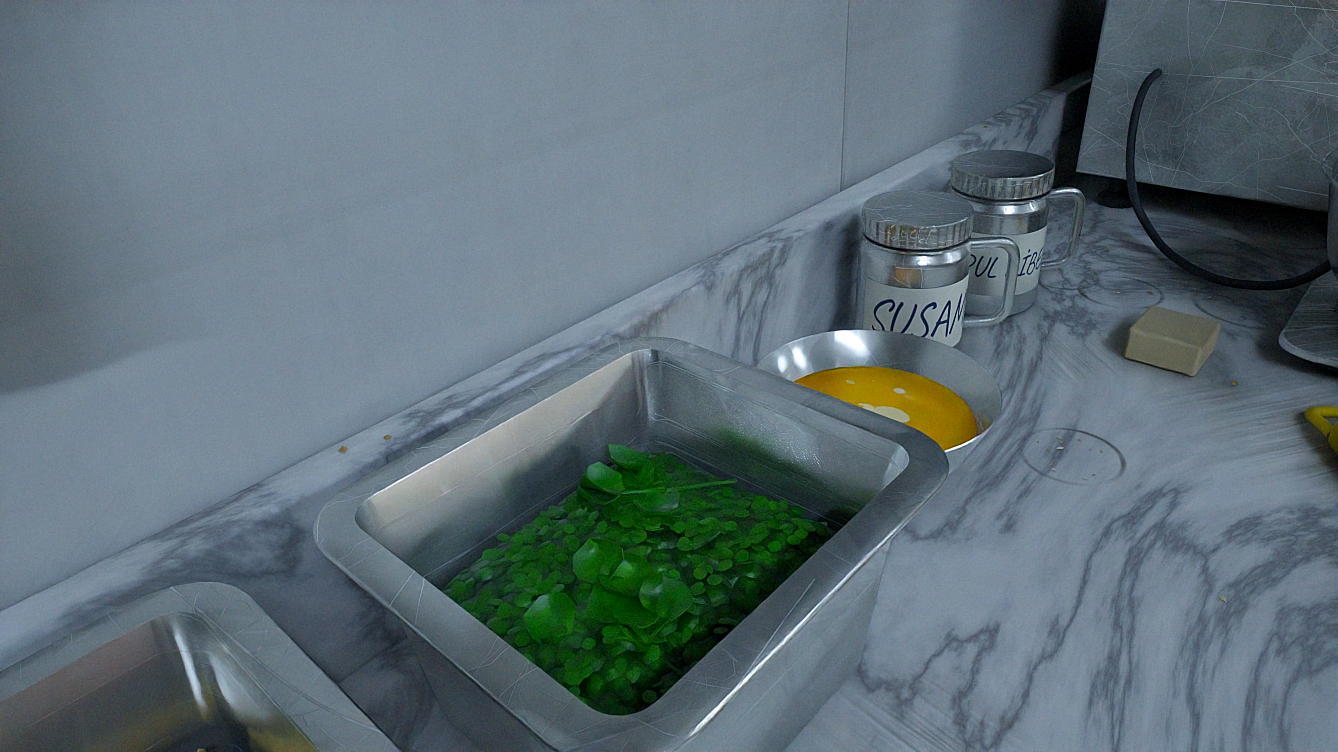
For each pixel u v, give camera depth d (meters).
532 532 0.337
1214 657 0.347
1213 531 0.409
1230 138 0.679
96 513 0.302
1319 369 0.526
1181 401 0.504
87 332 0.283
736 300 0.493
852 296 0.593
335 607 0.350
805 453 0.345
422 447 0.327
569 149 0.411
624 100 0.428
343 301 0.348
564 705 0.222
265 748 0.255
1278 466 0.448
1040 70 0.798
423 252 0.368
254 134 0.303
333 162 0.327
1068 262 0.626
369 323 0.359
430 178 0.360
